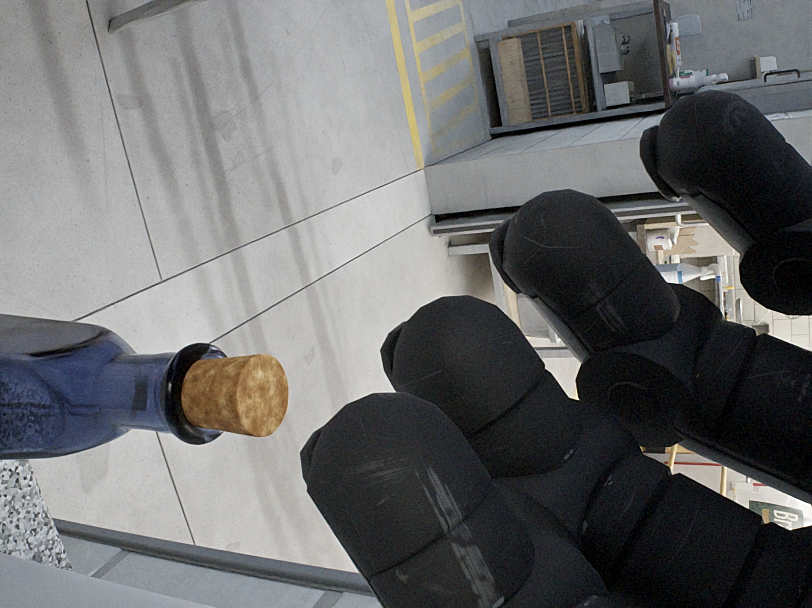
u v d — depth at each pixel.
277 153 2.050
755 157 0.121
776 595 0.100
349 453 0.094
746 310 8.162
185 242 1.702
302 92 2.177
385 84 2.674
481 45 3.654
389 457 0.092
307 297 2.154
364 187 2.496
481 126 3.587
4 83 1.278
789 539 0.107
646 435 0.136
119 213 1.523
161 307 1.623
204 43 1.786
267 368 0.184
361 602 0.439
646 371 0.127
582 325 0.130
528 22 4.037
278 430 1.992
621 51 3.466
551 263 0.128
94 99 1.470
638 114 3.581
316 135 2.237
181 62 1.710
